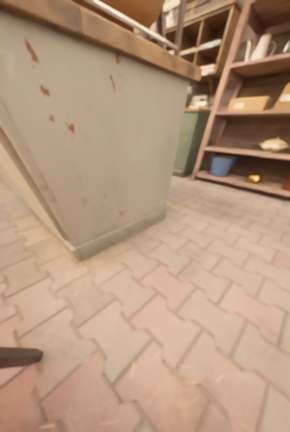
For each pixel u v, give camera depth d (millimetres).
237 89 1446
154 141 614
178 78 519
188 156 1805
